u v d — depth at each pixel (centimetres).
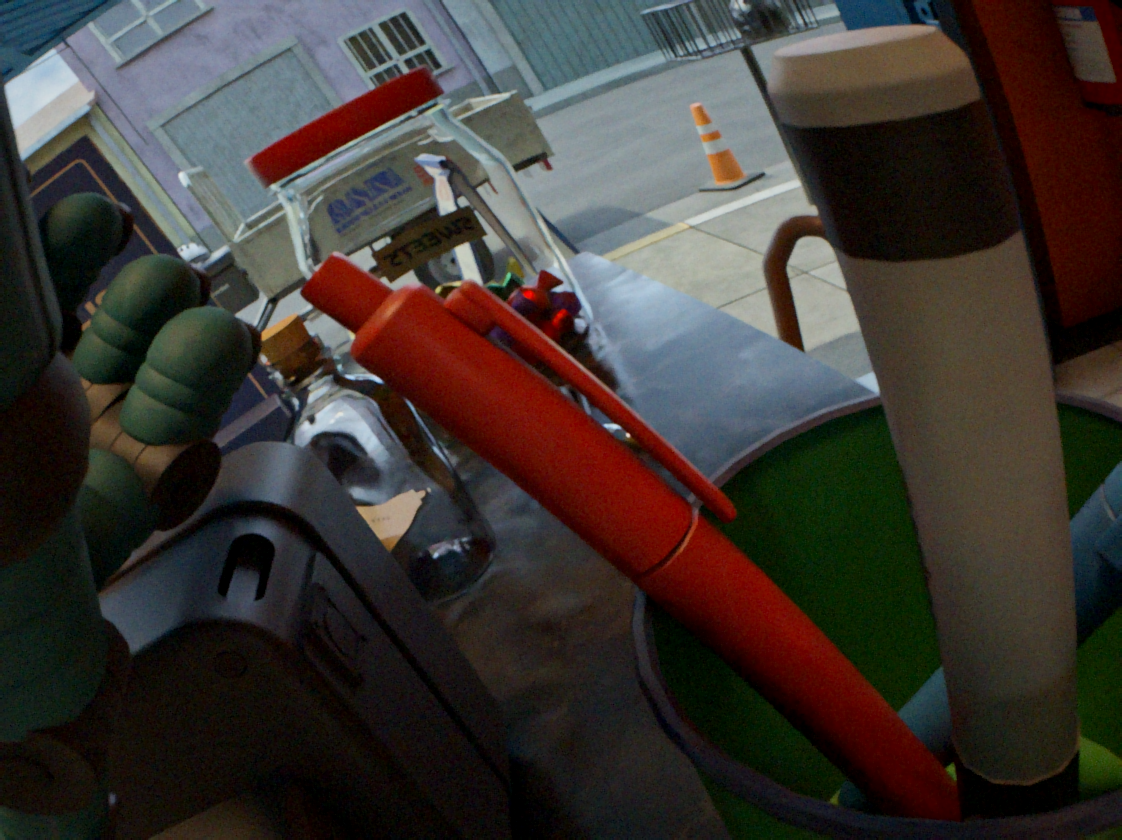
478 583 27.8
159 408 9.9
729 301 254.0
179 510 11.1
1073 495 11.0
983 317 5.5
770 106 251.2
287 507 14.6
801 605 14.0
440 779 16.5
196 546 14.0
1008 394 6.0
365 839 16.0
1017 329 5.5
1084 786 14.4
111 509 10.0
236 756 14.2
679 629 12.0
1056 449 6.5
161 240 34.4
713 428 27.4
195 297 10.4
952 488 7.0
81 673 7.7
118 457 10.1
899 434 7.1
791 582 13.7
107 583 15.2
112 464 9.9
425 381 8.7
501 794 19.5
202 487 11.2
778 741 15.1
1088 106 116.8
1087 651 13.3
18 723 7.5
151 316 10.0
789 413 26.0
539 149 309.4
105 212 9.4
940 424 6.4
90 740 8.3
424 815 15.7
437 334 8.4
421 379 8.6
